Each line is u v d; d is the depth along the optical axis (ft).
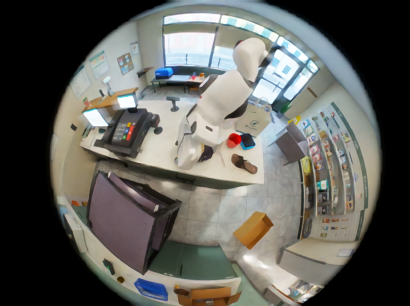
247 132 2.746
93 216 0.714
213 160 2.358
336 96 2.463
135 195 1.549
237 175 2.348
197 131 0.599
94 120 1.523
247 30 2.041
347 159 2.485
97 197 0.957
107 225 0.838
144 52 3.093
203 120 0.666
